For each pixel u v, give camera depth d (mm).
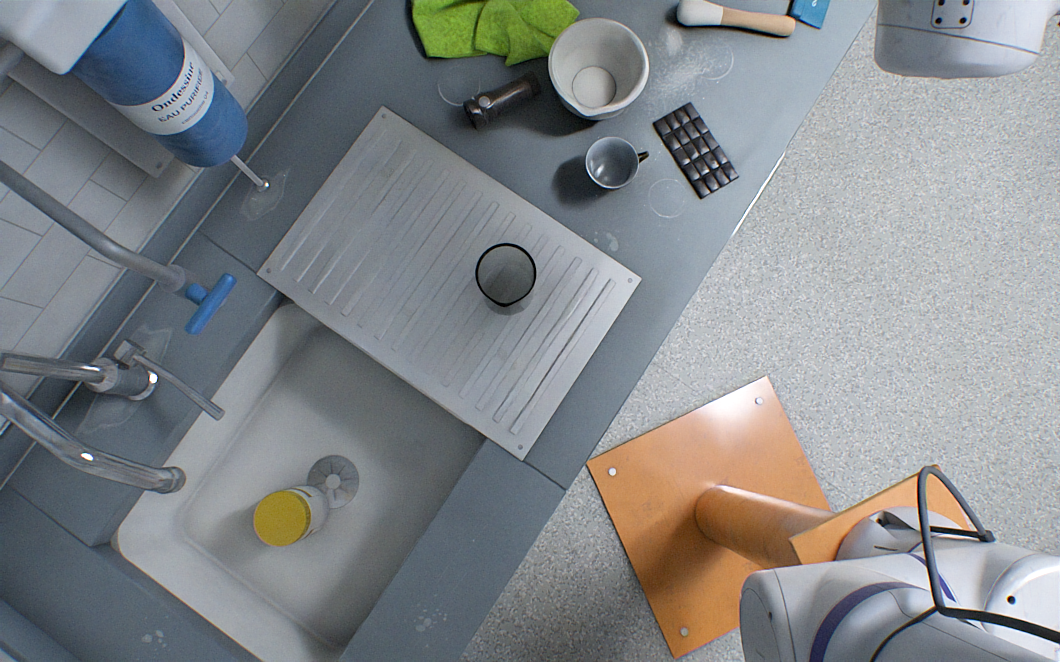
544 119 982
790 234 1903
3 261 701
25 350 805
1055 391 1858
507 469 912
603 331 936
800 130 1947
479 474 910
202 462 1056
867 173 1934
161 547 1013
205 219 951
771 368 1849
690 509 1780
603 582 1761
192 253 944
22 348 798
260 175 961
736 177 970
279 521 983
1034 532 1803
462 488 907
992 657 460
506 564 895
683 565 1759
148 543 992
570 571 1763
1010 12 407
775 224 1906
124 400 913
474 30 997
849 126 1953
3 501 891
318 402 1125
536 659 1731
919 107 1967
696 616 1742
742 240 1897
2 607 859
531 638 1738
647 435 1804
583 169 973
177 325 929
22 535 886
